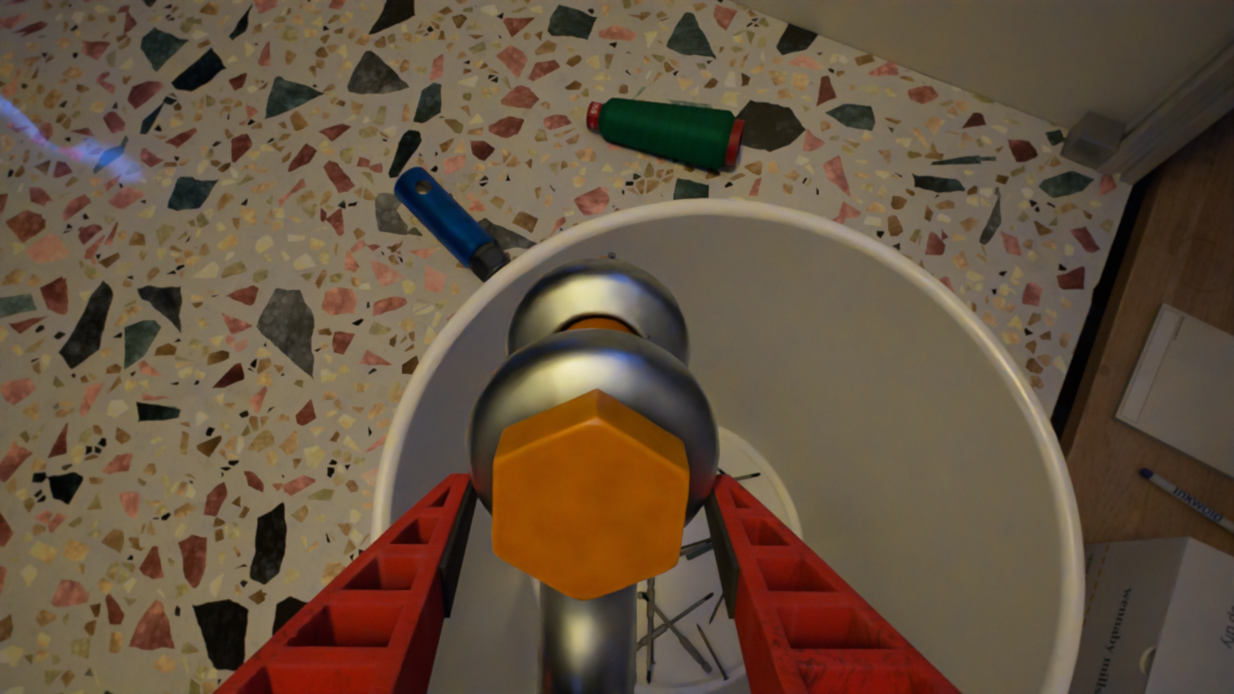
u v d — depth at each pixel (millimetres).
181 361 724
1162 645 540
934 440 385
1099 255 721
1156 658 538
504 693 381
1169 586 558
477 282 738
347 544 663
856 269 348
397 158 787
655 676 612
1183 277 768
